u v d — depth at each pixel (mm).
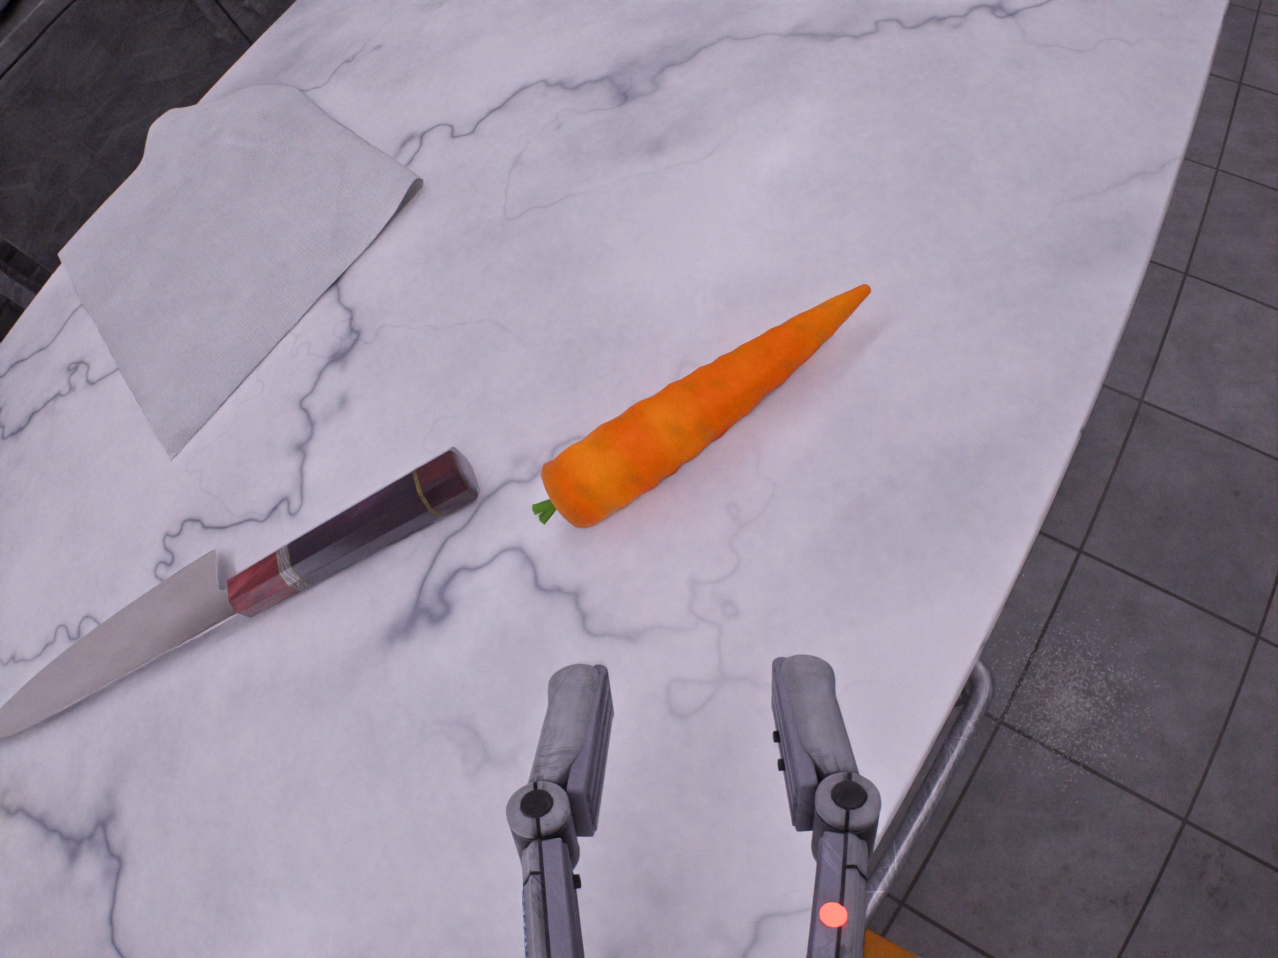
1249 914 797
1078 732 967
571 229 392
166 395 446
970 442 281
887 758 246
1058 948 866
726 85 403
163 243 524
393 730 308
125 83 1317
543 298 378
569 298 372
